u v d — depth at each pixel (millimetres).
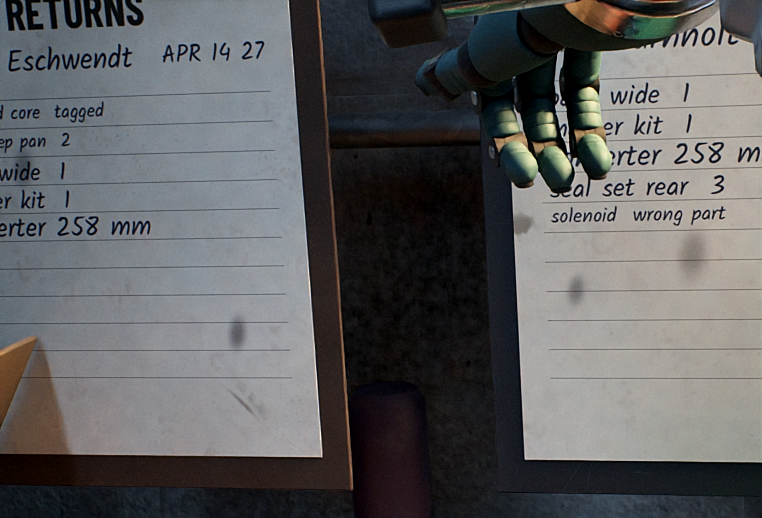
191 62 739
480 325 1041
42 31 750
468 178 1023
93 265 769
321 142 735
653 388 727
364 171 1035
